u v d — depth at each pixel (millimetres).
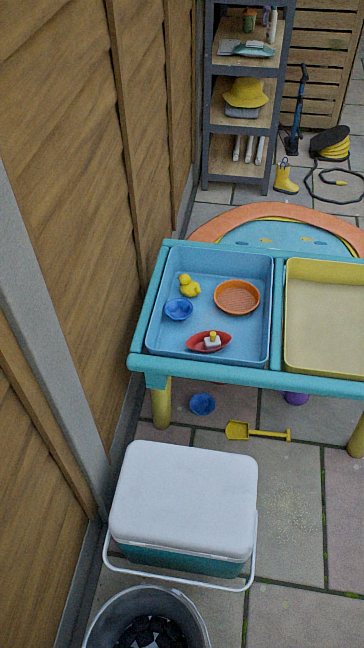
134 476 1178
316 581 1322
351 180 2676
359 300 1513
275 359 1260
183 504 1132
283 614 1270
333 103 2829
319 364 1357
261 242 2302
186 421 1656
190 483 1167
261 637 1235
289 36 1946
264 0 1862
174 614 1189
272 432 1608
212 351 1380
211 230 2321
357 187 2629
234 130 2304
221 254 1554
